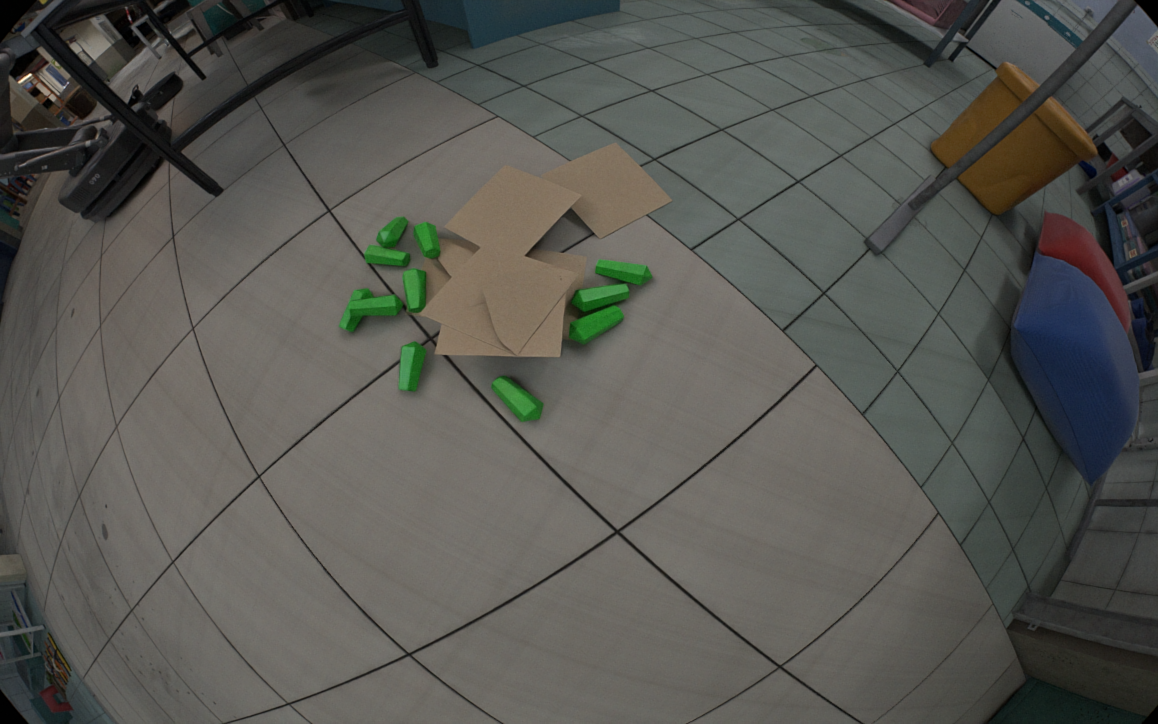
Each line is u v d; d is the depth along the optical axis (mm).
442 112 659
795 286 557
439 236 575
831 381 522
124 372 514
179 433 487
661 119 649
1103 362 299
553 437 500
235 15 867
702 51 741
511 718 386
